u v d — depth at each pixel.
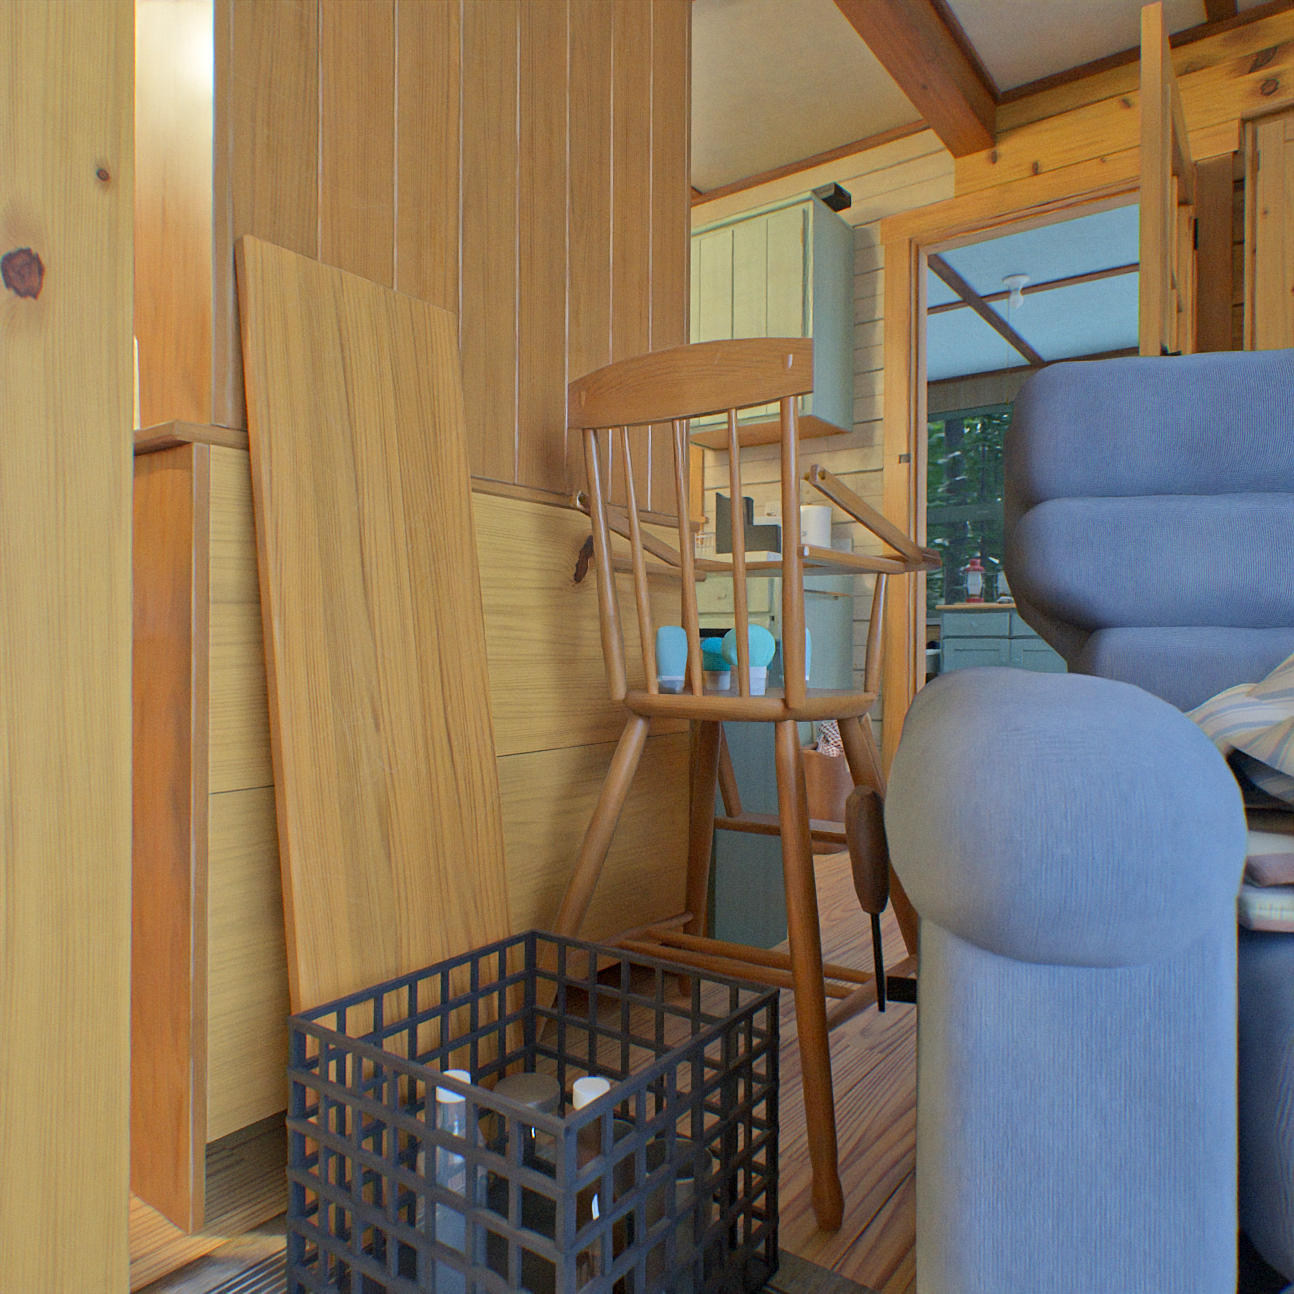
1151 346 2.048
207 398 1.002
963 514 5.783
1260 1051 0.502
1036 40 2.787
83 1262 0.856
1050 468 1.106
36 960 0.824
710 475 3.746
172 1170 1.003
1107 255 3.985
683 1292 0.870
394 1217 0.765
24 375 0.814
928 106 2.853
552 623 1.432
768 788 1.912
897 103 3.114
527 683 1.389
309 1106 0.864
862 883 0.803
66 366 0.841
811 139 3.338
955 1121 0.515
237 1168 1.109
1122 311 4.646
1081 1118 0.492
